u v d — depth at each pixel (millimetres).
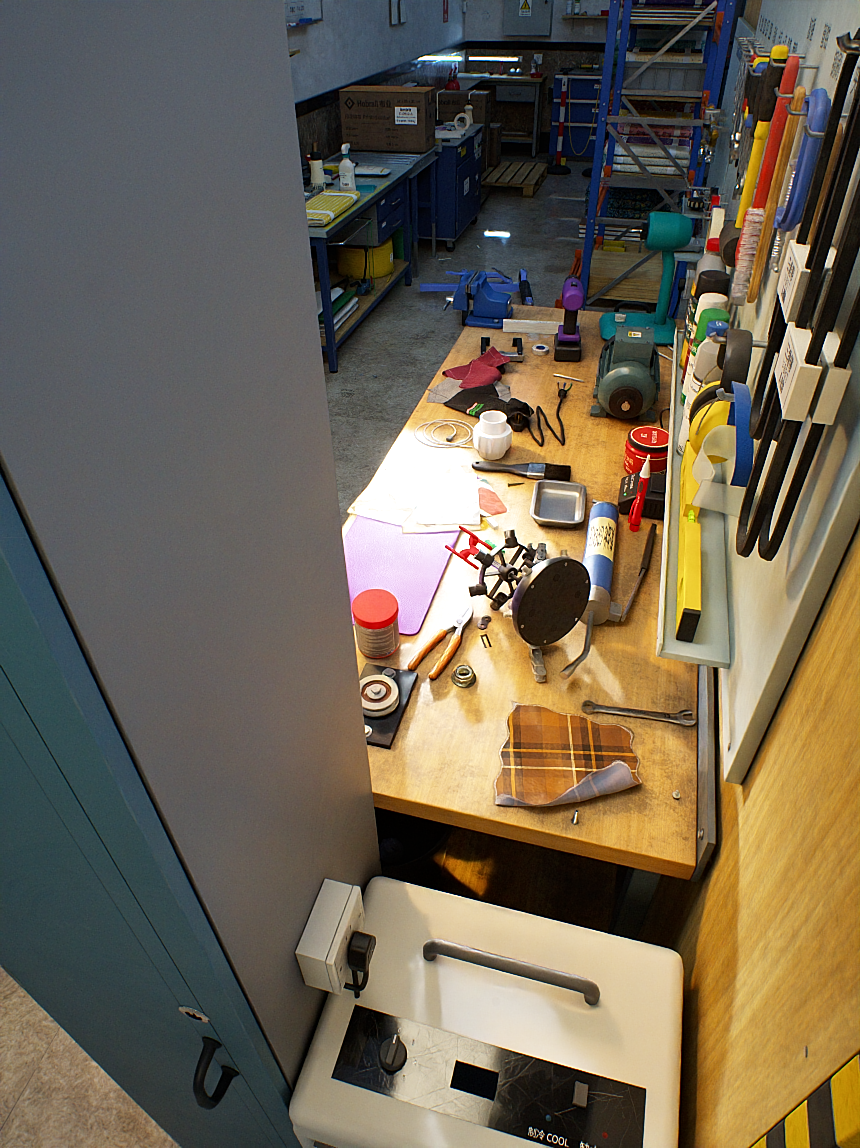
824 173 645
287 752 642
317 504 617
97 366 332
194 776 484
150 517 391
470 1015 857
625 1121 773
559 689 1186
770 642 760
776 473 647
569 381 2024
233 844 562
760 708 775
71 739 384
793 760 687
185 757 469
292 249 497
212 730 499
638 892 1086
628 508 1532
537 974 857
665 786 1045
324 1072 814
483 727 1130
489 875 1643
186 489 420
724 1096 707
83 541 342
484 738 1114
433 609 1333
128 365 353
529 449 1752
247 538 504
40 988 771
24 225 278
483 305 2318
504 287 4836
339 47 5056
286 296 500
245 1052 704
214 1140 1110
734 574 1018
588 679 1201
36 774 425
